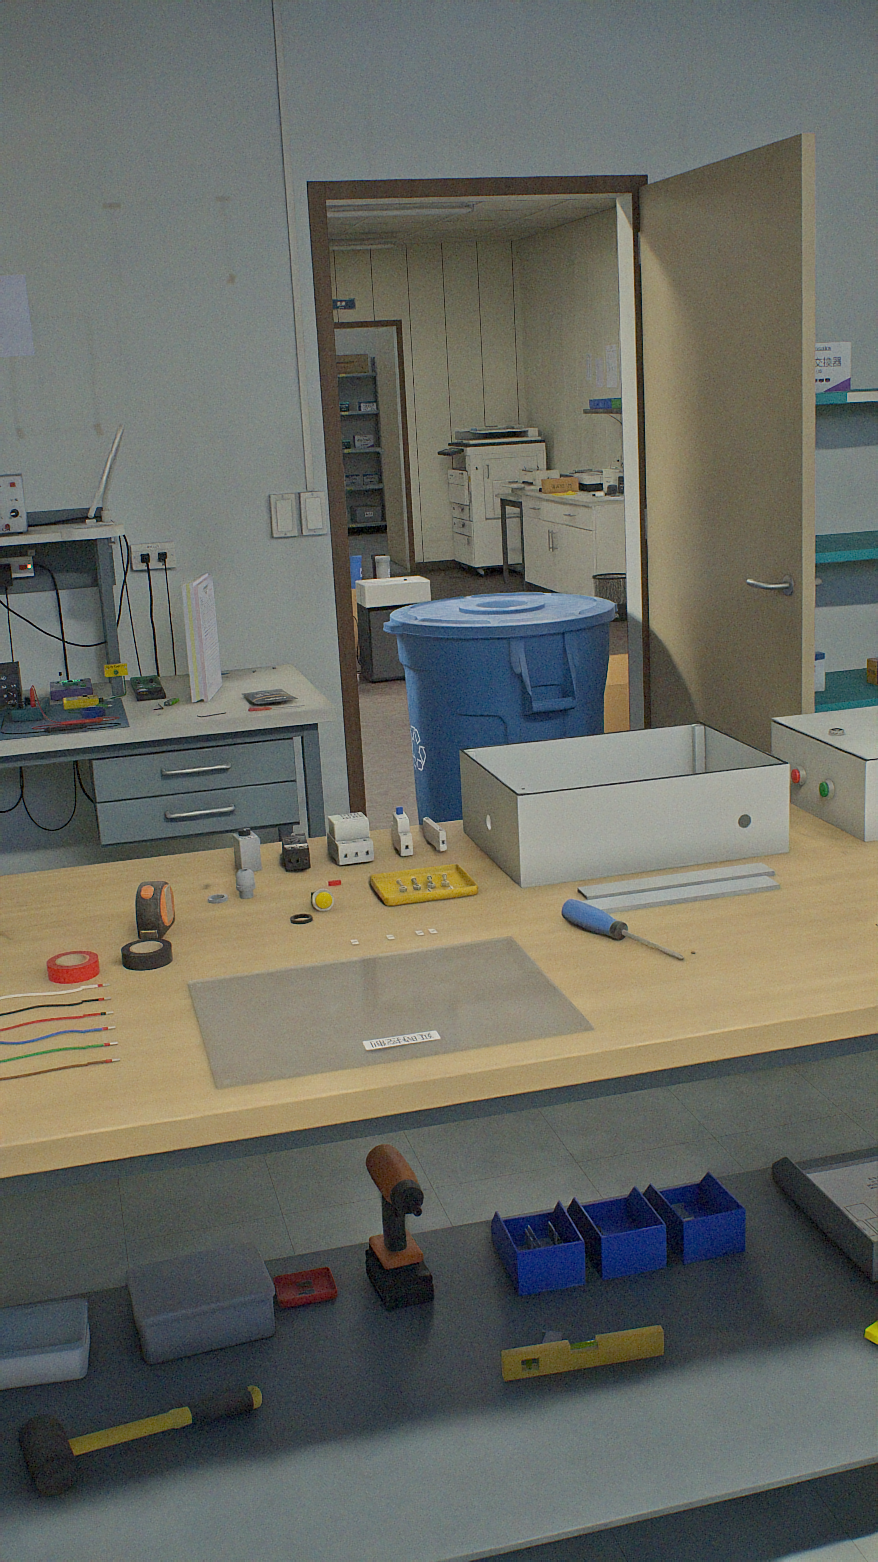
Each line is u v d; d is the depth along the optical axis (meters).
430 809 4.738
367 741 6.931
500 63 4.251
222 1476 1.945
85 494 4.237
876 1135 3.136
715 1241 2.367
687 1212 2.502
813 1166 2.632
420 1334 2.223
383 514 17.282
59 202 4.049
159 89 4.047
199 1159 1.538
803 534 3.773
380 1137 3.248
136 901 1.967
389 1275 2.295
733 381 4.016
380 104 4.197
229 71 4.080
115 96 4.024
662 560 4.580
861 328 4.698
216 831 3.857
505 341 12.992
